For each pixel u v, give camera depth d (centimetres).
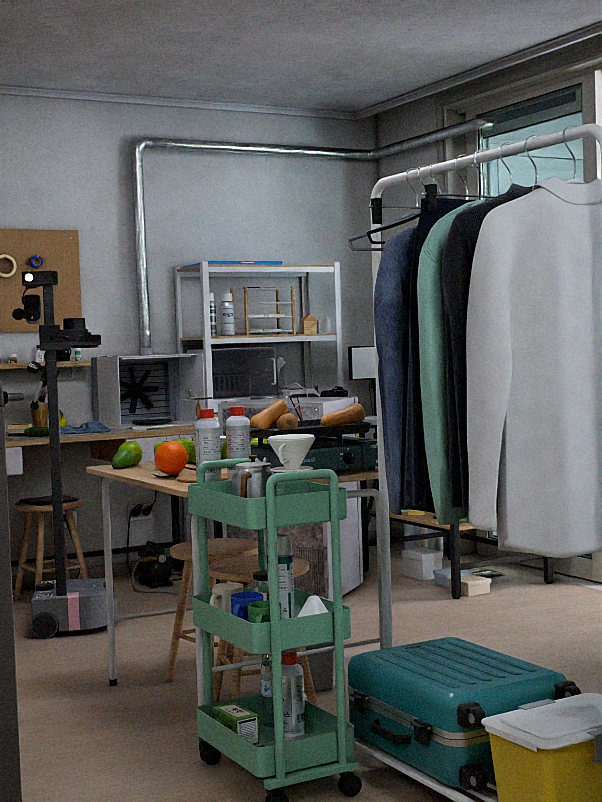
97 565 559.4
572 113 513.6
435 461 246.3
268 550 267.3
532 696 264.4
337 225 618.4
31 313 448.2
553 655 396.8
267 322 600.0
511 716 245.9
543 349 230.2
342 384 580.8
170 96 564.5
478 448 225.5
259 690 367.9
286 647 271.5
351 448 333.5
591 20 453.8
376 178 629.4
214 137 582.8
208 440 310.8
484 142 585.2
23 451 540.6
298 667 296.4
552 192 231.7
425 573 528.1
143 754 313.3
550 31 468.1
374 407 600.8
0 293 531.6
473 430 227.5
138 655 415.1
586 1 427.7
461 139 578.4
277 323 590.5
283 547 289.2
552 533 231.3
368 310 629.2
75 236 547.9
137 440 503.0
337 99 584.6
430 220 255.9
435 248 244.3
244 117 590.4
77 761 309.6
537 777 234.0
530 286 230.1
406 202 607.9
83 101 549.8
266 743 286.6
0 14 419.1
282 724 269.1
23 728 338.4
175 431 511.2
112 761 308.7
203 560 302.0
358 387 627.5
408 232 260.9
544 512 231.6
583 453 236.3
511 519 233.3
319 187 612.5
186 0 409.8
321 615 275.8
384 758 279.5
